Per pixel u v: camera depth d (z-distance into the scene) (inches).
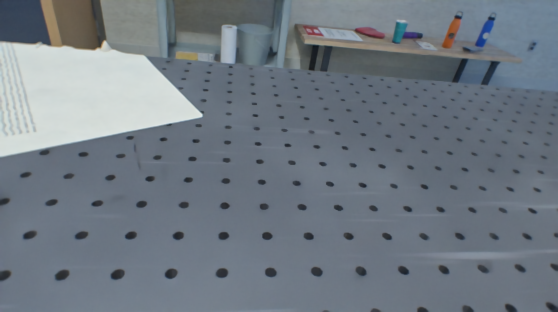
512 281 7.53
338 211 8.71
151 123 11.05
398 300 6.74
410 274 7.32
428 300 6.83
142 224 7.50
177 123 11.31
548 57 129.76
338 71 120.98
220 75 15.29
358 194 9.41
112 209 7.75
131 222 7.50
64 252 6.64
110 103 11.79
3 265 6.24
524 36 123.31
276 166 10.01
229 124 11.71
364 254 7.62
